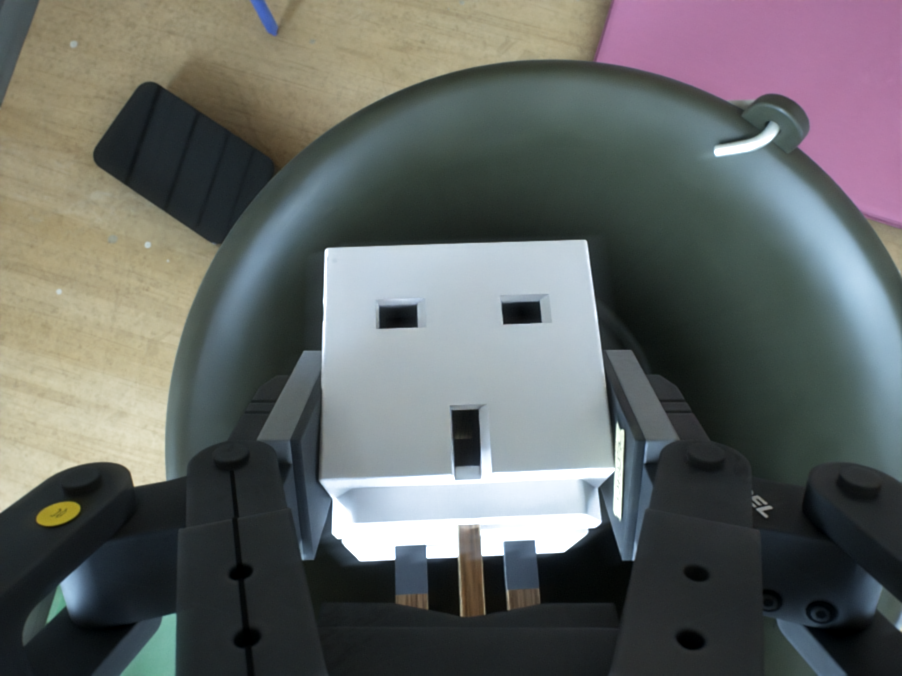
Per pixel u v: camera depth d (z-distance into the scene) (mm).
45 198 539
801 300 326
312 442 113
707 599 66
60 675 88
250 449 101
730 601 65
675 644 61
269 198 296
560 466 116
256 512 87
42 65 545
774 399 372
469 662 67
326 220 317
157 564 94
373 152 306
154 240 537
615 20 527
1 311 535
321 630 71
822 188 294
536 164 349
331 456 116
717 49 525
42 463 528
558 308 127
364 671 66
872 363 302
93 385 531
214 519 86
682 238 375
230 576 70
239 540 74
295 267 320
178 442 291
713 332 415
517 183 370
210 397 300
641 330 507
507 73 298
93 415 530
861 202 517
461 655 68
